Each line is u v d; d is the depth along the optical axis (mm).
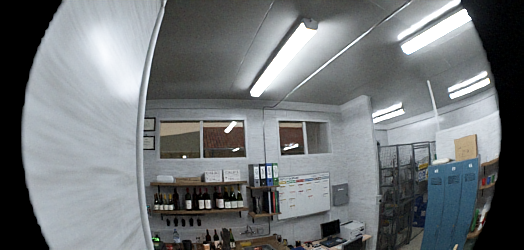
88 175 67
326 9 1148
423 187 4160
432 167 1755
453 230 1173
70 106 51
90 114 72
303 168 3186
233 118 2984
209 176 2568
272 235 2861
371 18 1164
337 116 3556
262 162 3009
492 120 833
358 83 2487
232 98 2924
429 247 1494
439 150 1952
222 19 1244
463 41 903
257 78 2312
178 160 2657
